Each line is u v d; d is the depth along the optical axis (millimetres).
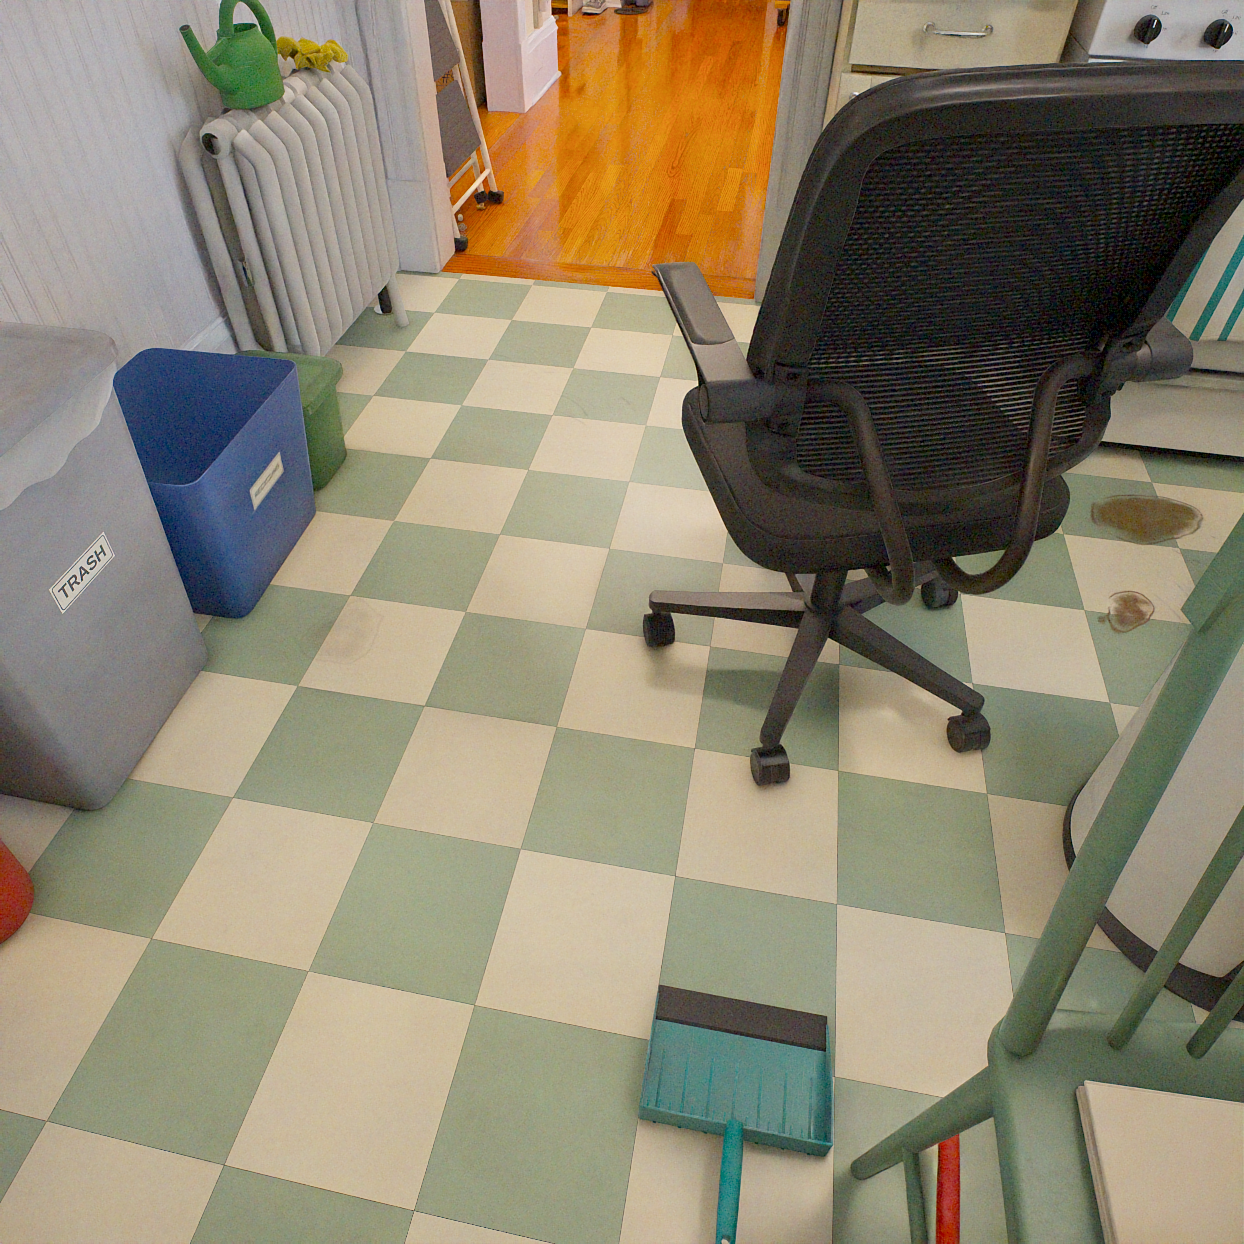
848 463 1037
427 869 1243
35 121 1375
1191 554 1742
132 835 1277
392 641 1558
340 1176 973
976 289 932
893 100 698
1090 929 558
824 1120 1013
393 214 2541
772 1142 986
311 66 1876
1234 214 1509
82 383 1085
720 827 1295
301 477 1708
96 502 1173
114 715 1289
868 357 1000
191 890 1217
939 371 1027
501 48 3658
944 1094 1037
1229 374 1769
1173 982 1124
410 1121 1013
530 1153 991
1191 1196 564
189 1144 993
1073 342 1048
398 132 2382
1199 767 988
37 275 1422
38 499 1069
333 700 1461
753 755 1334
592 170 3306
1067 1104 623
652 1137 1003
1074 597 1651
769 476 1018
